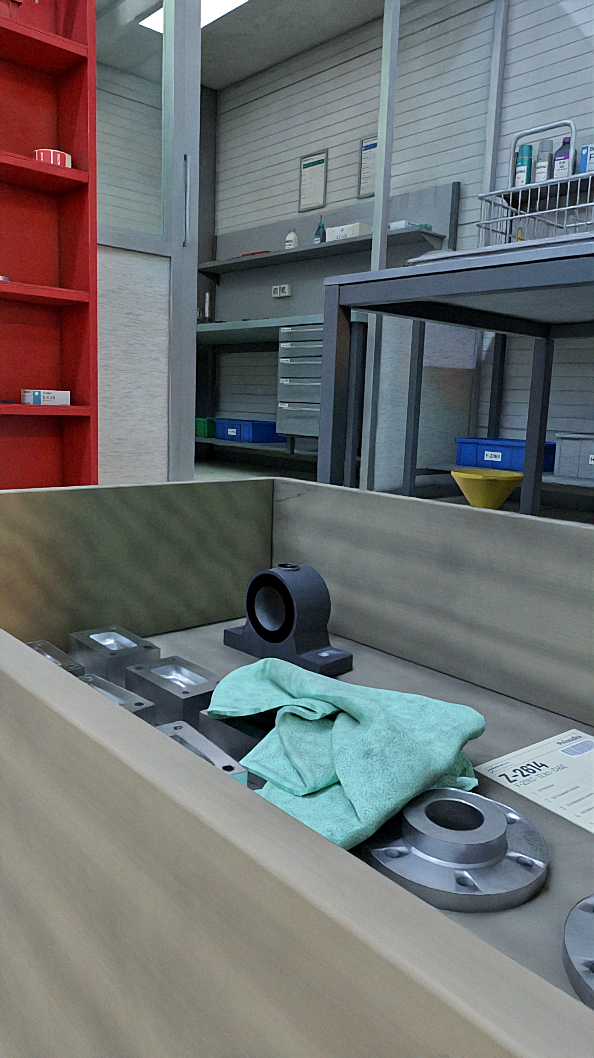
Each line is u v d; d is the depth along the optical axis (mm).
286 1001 179
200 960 206
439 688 823
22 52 2024
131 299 2463
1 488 2250
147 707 650
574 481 2851
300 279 4636
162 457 2631
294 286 4681
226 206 5178
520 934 443
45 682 286
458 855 484
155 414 2586
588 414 3390
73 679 290
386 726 547
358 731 575
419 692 809
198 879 203
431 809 534
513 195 3372
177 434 2643
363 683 829
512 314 1396
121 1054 248
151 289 2506
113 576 913
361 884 174
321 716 582
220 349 5248
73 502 863
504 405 3703
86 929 260
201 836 200
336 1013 165
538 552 764
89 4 2021
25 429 2272
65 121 2162
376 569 931
